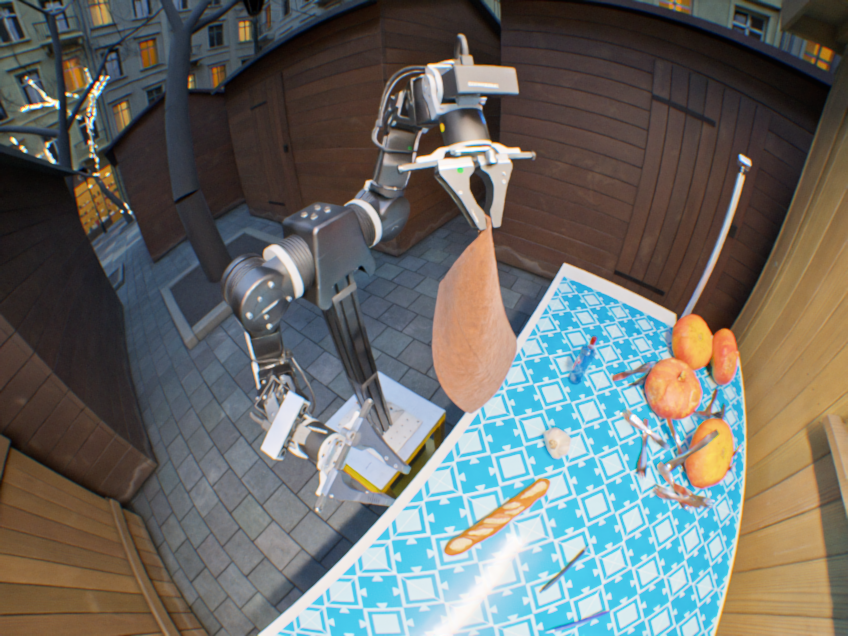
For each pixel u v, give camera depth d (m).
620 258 1.833
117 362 1.395
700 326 0.647
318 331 2.010
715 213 1.145
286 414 0.331
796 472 0.223
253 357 0.497
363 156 2.082
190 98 2.371
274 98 2.047
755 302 0.687
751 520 0.301
